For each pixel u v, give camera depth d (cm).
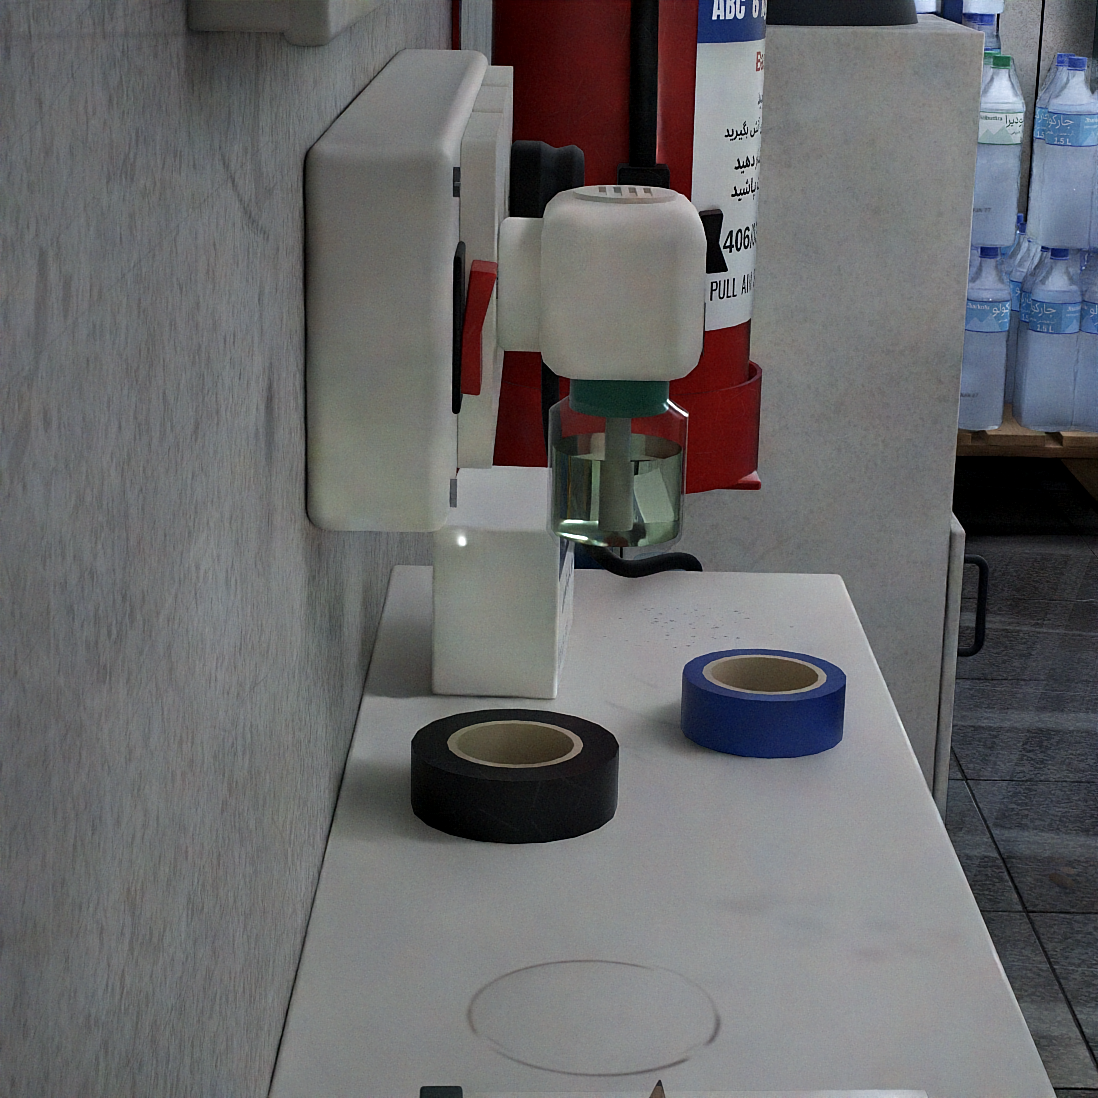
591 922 59.2
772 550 240.2
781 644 81.2
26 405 25.7
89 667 29.6
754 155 135.3
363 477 55.9
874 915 60.0
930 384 235.6
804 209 230.9
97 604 30.0
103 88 29.7
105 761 30.8
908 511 239.1
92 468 29.5
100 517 30.1
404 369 55.2
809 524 239.5
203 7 36.4
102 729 30.6
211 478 40.2
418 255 54.5
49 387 26.8
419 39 101.3
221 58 40.3
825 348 234.6
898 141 229.1
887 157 229.5
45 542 26.8
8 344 24.7
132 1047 33.4
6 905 25.2
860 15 230.5
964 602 378.0
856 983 56.2
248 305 44.7
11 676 25.2
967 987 56.2
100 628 30.3
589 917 59.5
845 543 240.0
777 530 239.7
